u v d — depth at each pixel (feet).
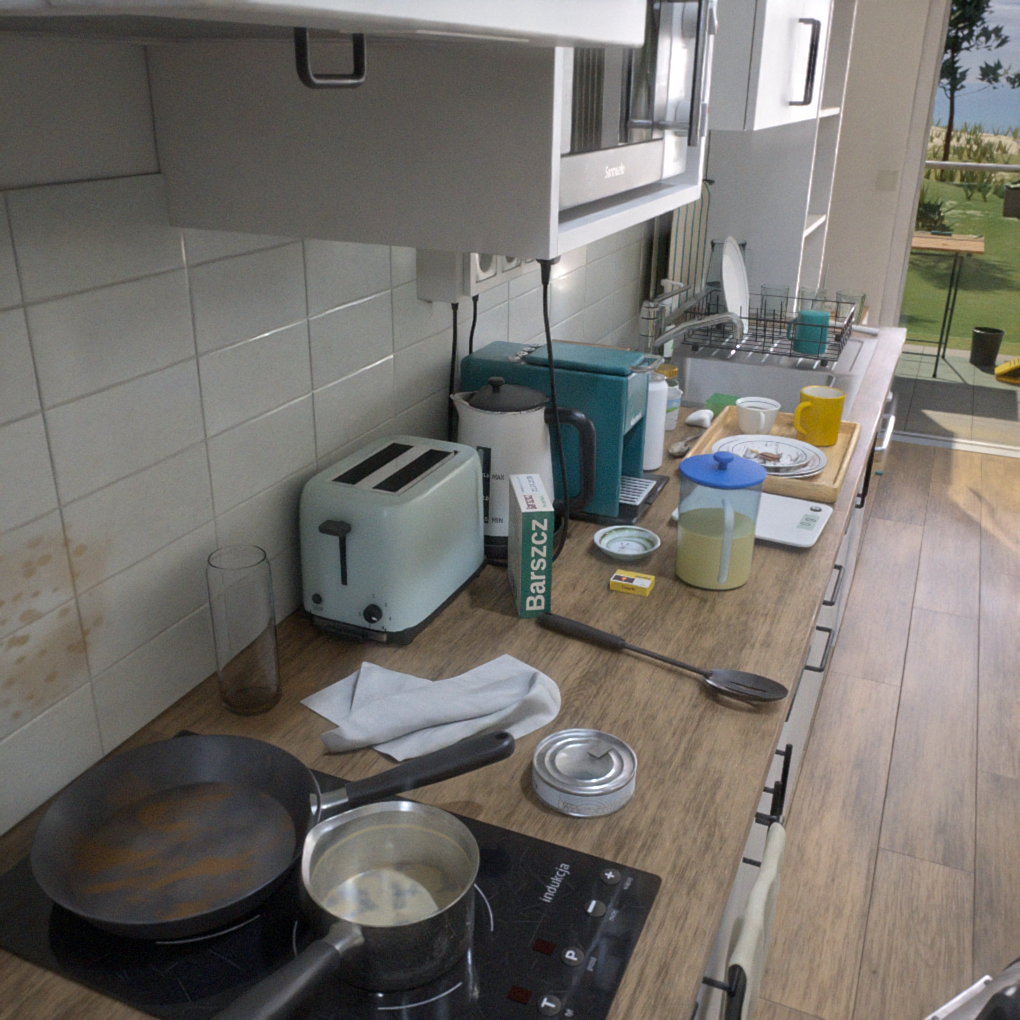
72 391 2.950
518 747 3.447
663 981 2.564
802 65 7.260
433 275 3.625
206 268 3.390
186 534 3.541
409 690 3.621
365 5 1.339
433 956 2.497
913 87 13.508
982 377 18.844
